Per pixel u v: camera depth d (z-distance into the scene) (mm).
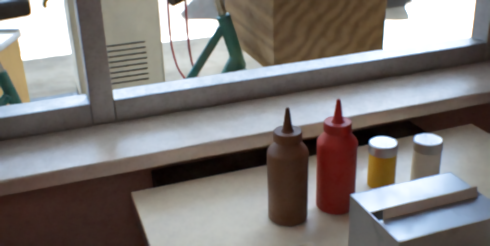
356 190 1047
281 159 906
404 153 1167
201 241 924
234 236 934
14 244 1174
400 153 1167
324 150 940
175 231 951
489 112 1472
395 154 1020
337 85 1348
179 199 1037
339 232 935
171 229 956
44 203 1163
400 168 1113
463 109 1440
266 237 929
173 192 1059
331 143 934
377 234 808
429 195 857
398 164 1127
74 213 1193
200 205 1018
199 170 1203
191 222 972
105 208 1212
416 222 797
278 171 915
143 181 1219
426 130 1425
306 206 956
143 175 1214
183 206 1017
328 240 917
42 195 1156
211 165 1221
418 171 1041
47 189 1155
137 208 1015
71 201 1181
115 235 1243
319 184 973
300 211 946
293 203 934
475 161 1129
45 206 1166
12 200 1139
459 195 841
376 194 863
